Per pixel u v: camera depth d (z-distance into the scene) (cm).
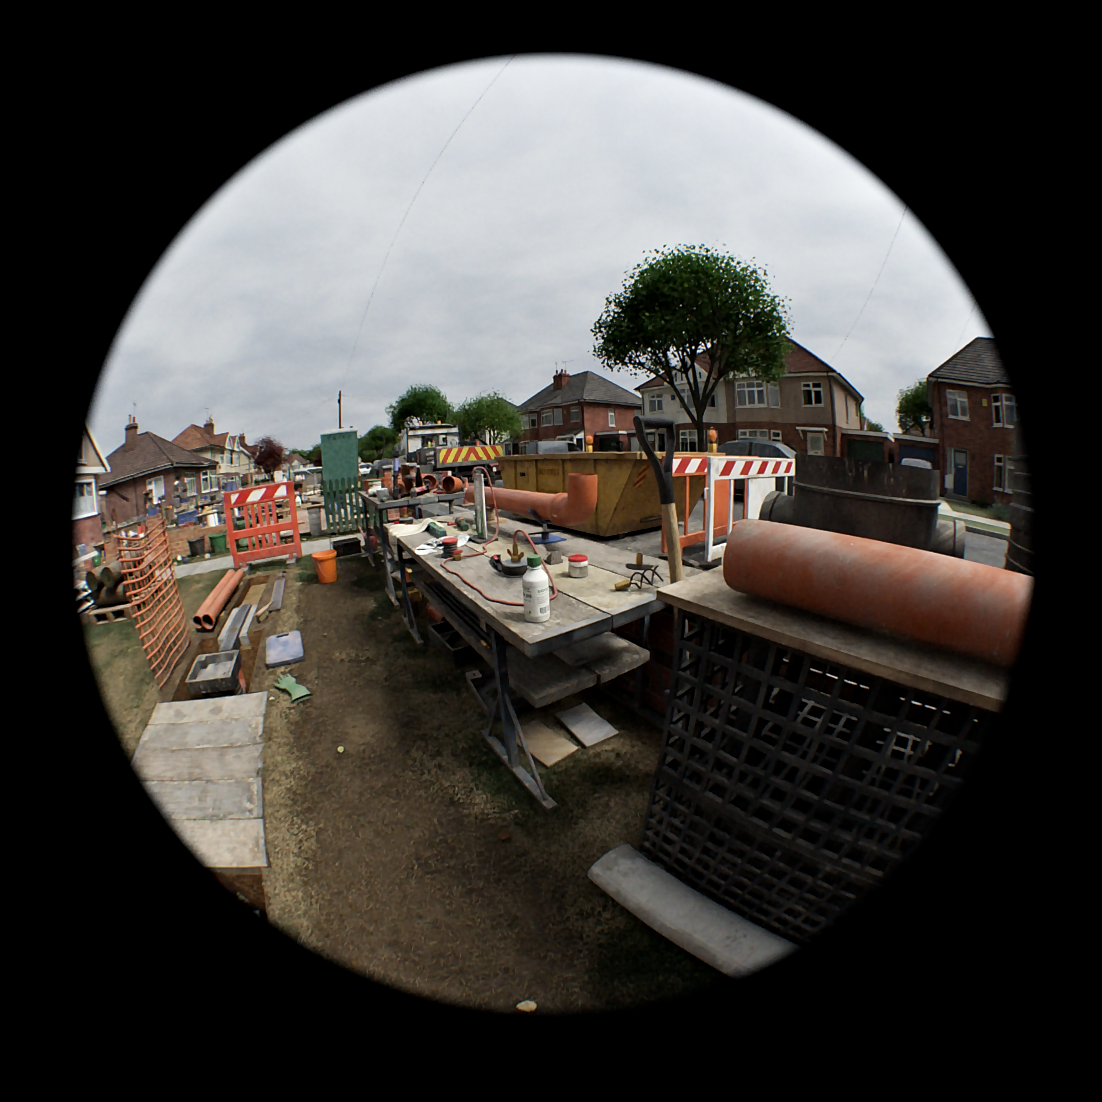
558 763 118.9
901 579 28.5
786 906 34.1
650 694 147.2
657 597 60.1
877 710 36.6
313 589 301.7
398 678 172.6
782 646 43.9
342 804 88.2
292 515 380.5
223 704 121.5
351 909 47.0
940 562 25.0
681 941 38.7
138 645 139.2
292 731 119.7
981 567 19.9
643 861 64.3
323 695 150.9
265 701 134.5
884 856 21.6
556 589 109.3
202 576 324.9
